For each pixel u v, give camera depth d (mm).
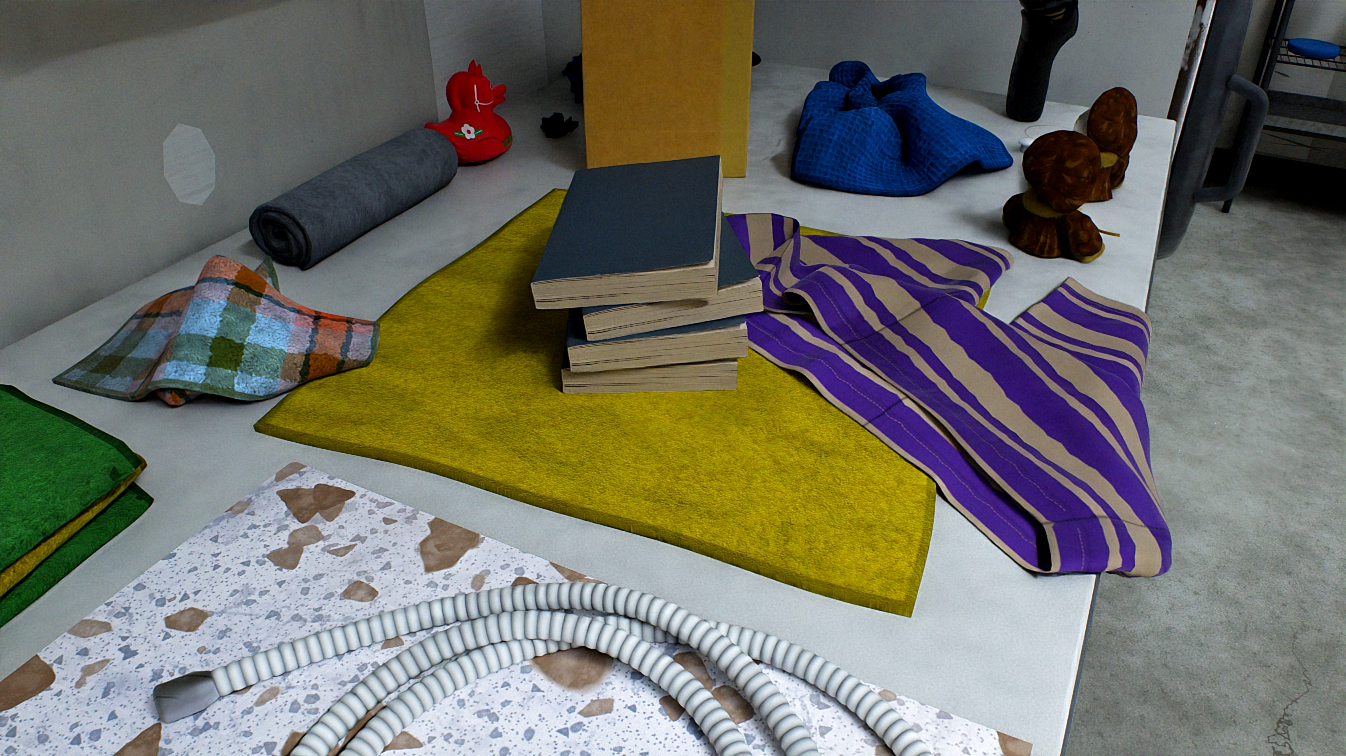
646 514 506
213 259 612
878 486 524
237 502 516
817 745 389
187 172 764
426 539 492
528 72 1150
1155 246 799
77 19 651
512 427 573
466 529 499
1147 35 1113
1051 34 1003
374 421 576
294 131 854
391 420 577
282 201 736
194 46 741
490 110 939
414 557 481
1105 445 553
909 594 457
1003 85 1219
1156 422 2070
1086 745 1387
